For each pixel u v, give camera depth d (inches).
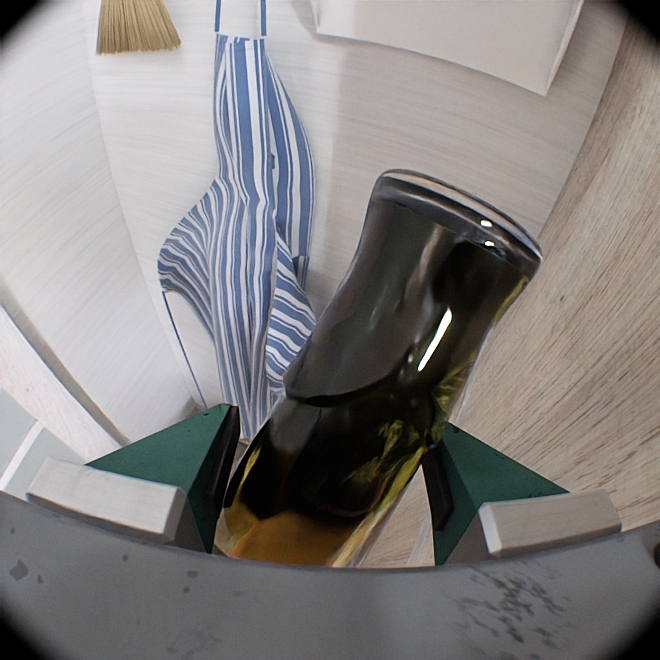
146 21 11.42
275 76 13.05
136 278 30.12
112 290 27.70
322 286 22.65
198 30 12.92
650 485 3.37
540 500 2.25
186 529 2.19
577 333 7.74
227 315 22.76
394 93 12.69
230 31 12.64
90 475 2.14
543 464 6.93
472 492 2.59
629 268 5.92
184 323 33.99
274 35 12.32
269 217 16.34
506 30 8.37
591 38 7.65
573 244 9.71
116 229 25.50
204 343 35.15
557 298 9.90
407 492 21.46
